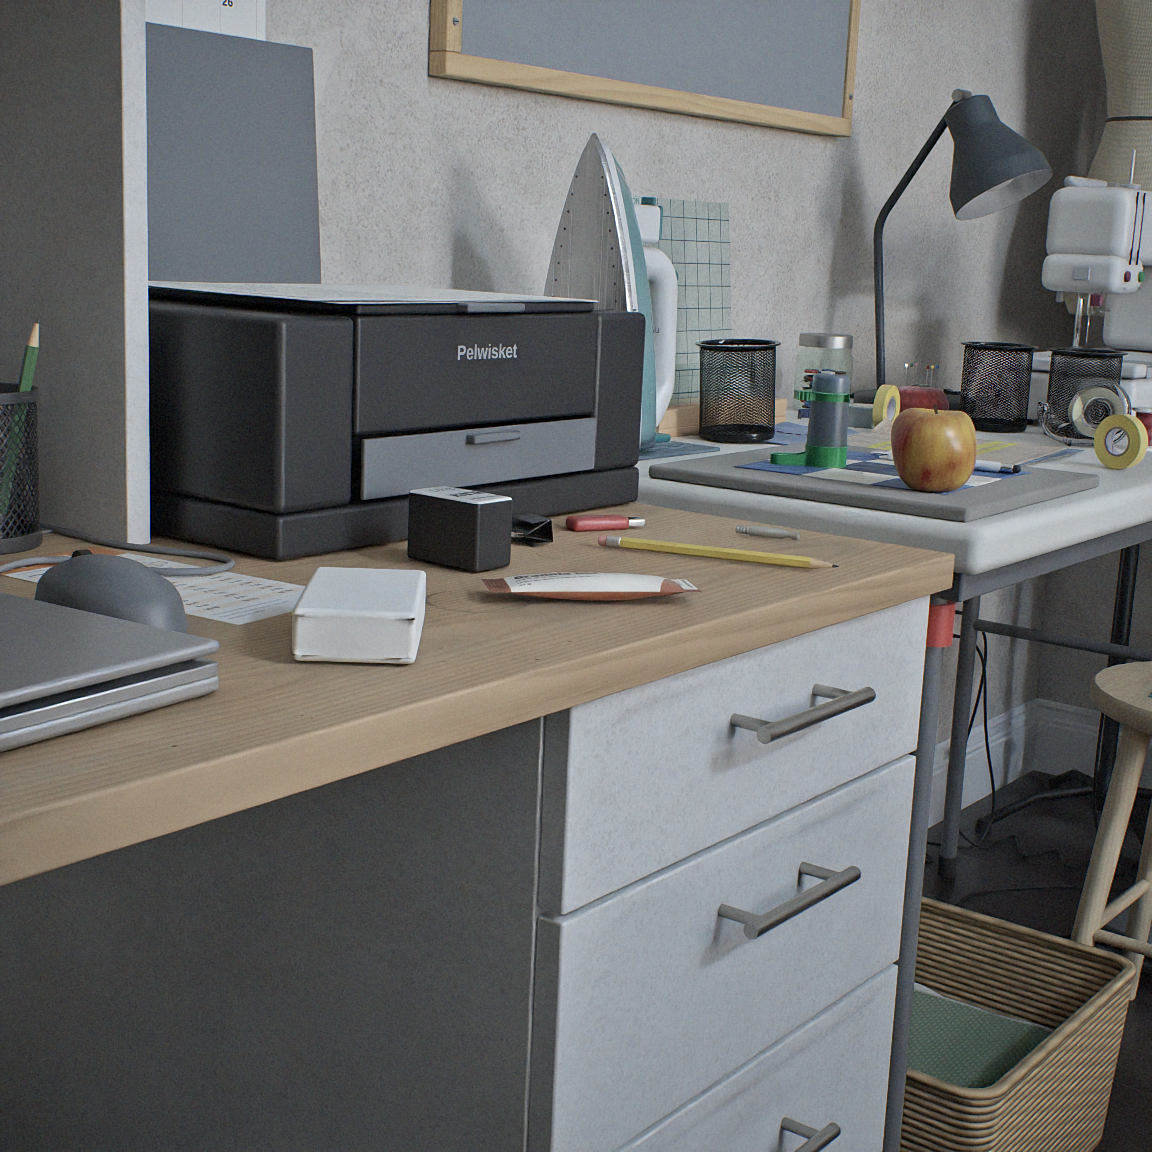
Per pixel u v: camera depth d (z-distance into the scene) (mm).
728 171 2047
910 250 2458
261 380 1010
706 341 1781
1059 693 3108
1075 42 2809
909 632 1154
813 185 2211
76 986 1153
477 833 901
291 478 1021
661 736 923
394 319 1070
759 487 1401
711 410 1747
